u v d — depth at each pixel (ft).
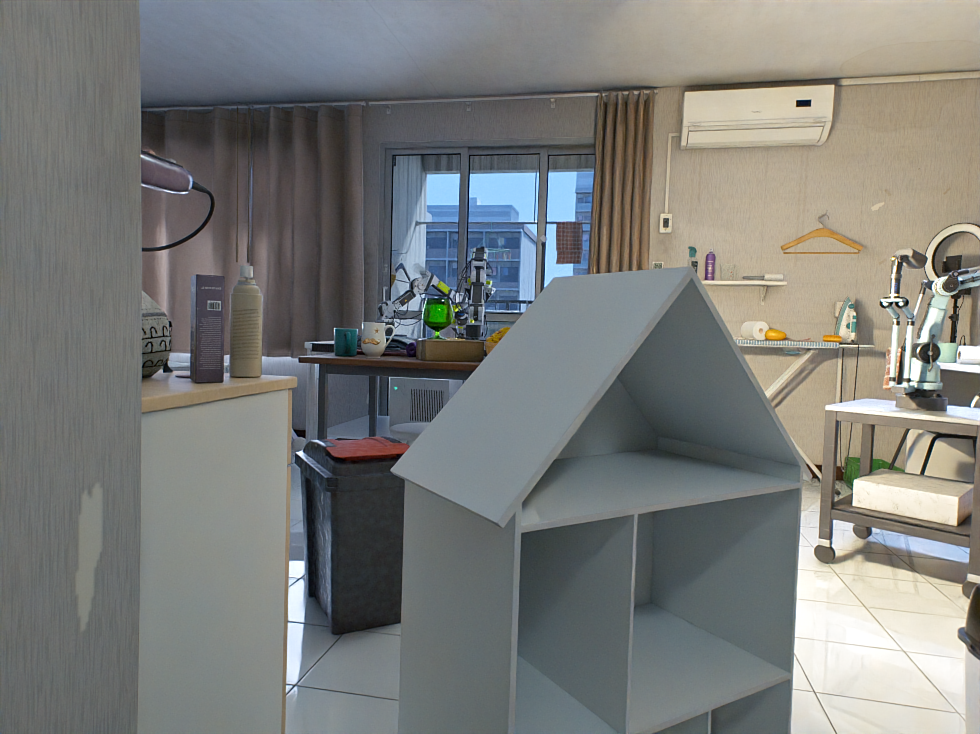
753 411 3.388
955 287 8.022
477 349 7.212
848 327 12.303
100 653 2.254
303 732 4.589
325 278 14.656
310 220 14.946
